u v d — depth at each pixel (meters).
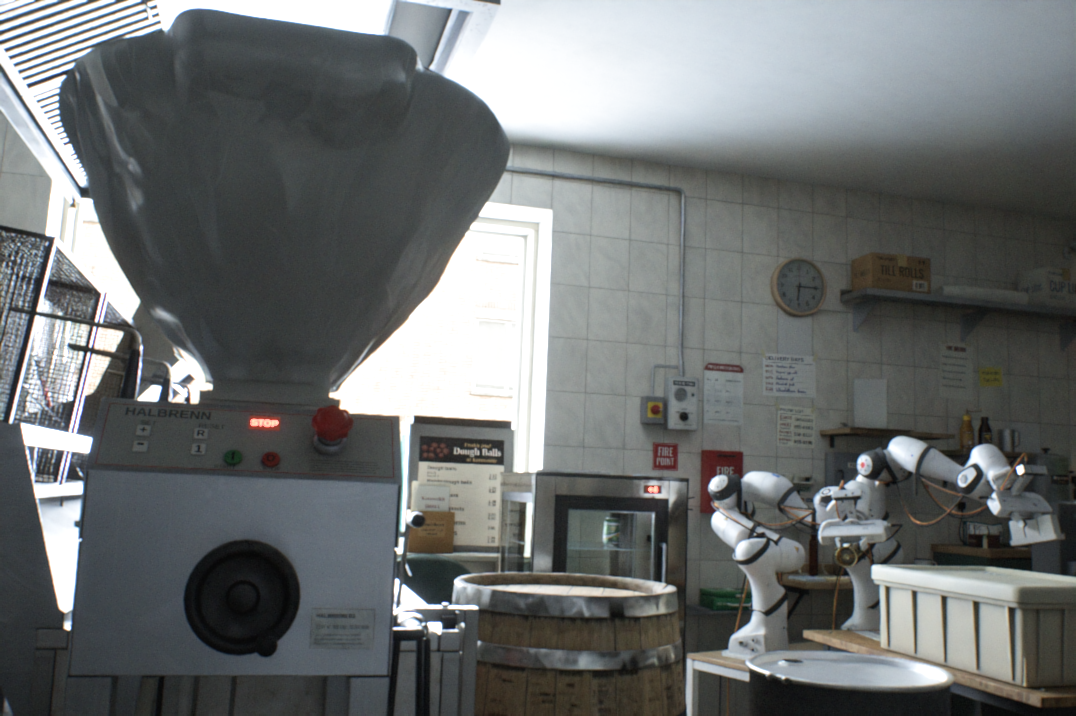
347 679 1.059
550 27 3.458
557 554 3.663
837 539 3.022
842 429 4.687
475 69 3.837
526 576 2.898
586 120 4.324
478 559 4.338
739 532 3.299
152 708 1.424
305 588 1.044
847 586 4.327
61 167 3.072
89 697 0.976
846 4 3.198
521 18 3.399
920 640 2.535
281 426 1.102
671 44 3.549
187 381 3.349
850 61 3.618
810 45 3.505
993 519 5.097
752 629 3.163
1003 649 2.242
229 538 1.030
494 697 2.339
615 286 4.699
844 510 3.099
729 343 4.820
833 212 5.071
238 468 1.047
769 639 3.119
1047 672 2.188
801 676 2.256
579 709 2.289
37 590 1.401
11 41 2.263
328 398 1.285
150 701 1.051
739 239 4.907
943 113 4.060
